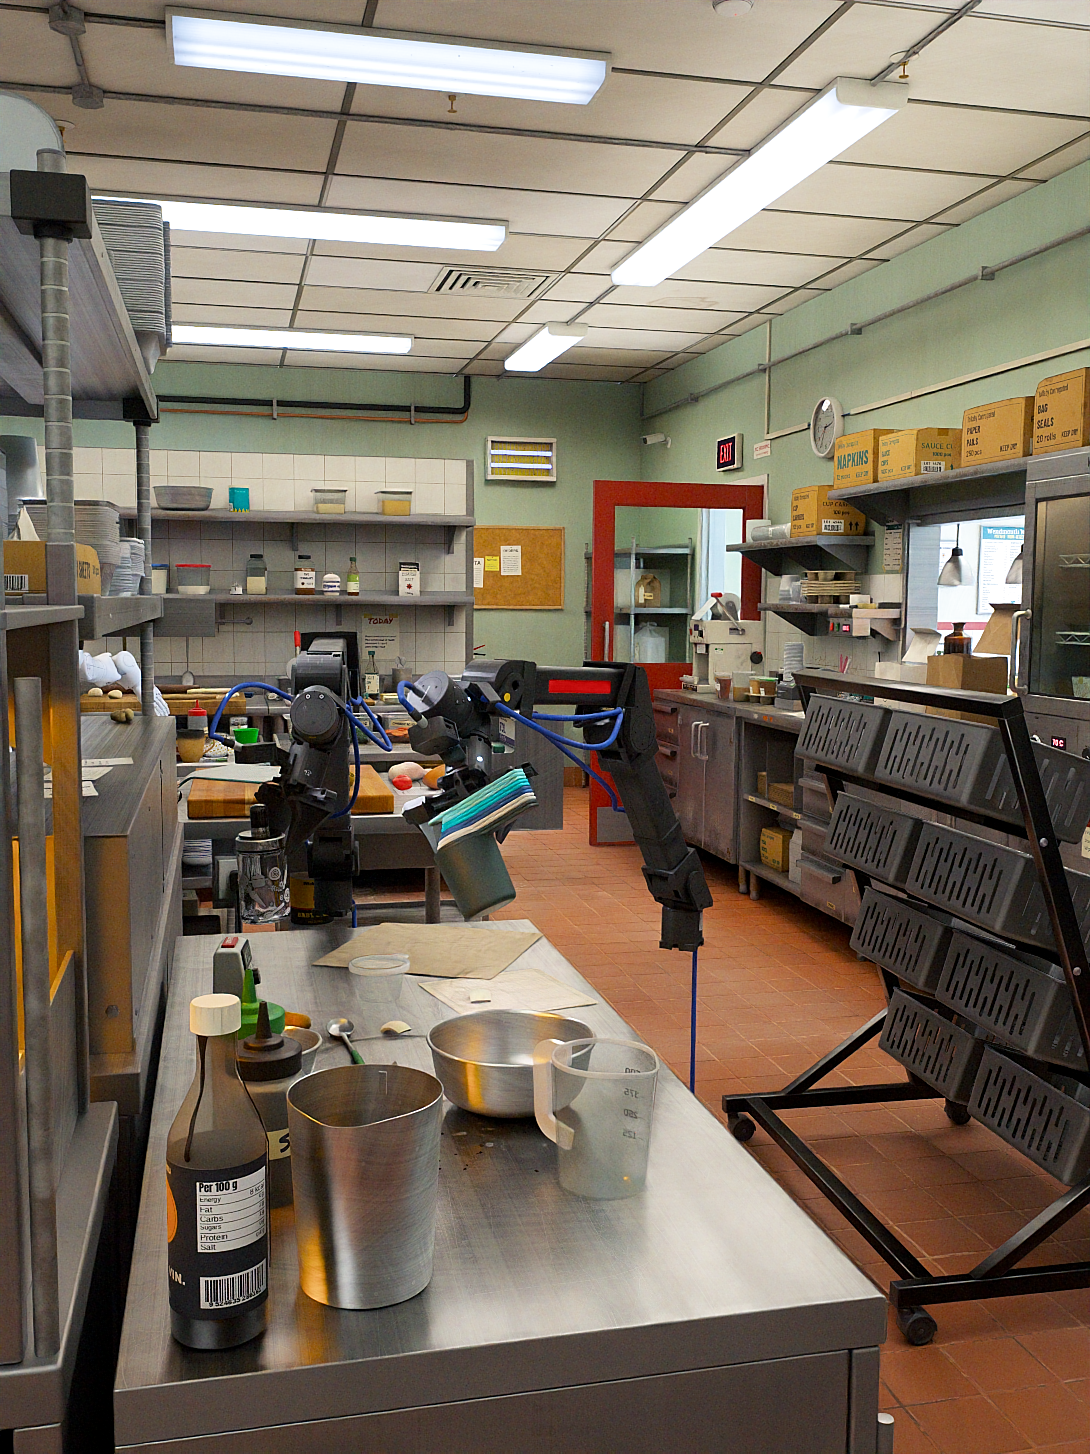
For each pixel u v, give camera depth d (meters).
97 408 2.663
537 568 9.767
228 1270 0.906
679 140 4.594
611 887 6.518
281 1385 0.894
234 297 7.063
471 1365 0.924
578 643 9.909
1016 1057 3.042
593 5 3.557
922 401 5.913
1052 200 4.971
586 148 4.686
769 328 7.513
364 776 3.234
